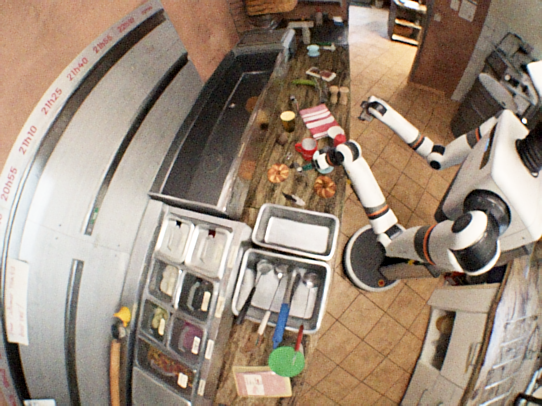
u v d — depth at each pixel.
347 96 1.138
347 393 1.127
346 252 1.389
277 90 1.023
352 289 1.498
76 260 0.427
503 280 0.553
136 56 0.518
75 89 0.329
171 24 0.600
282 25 1.762
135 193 0.702
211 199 0.925
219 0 0.809
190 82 0.869
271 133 1.115
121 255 0.649
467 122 1.494
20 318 0.164
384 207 0.544
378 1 3.474
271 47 1.050
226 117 1.121
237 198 0.778
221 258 0.654
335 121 1.048
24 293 0.208
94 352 0.434
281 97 1.222
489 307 0.570
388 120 0.647
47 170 0.319
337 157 0.581
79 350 0.366
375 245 1.358
